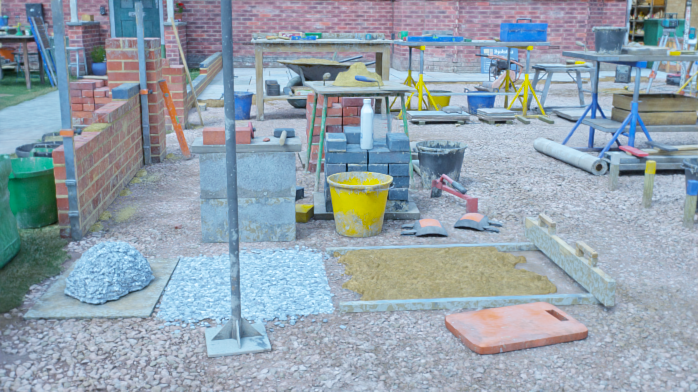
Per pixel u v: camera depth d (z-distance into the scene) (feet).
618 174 16.264
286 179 11.035
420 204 13.516
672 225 12.290
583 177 15.892
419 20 42.689
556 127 22.974
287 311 8.558
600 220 12.569
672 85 37.208
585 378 7.076
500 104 28.867
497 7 41.503
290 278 9.590
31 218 11.731
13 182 11.418
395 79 37.878
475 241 11.297
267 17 44.777
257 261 10.223
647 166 13.292
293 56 45.499
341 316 8.485
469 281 9.233
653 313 8.590
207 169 10.864
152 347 7.642
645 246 11.147
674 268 10.182
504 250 10.853
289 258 10.317
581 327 7.933
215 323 8.273
